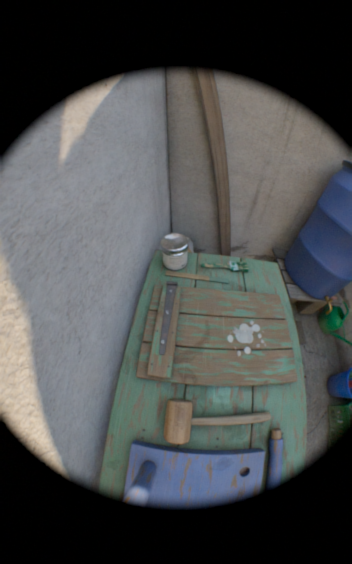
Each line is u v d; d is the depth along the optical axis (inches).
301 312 50.21
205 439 11.65
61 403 8.11
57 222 7.63
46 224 6.81
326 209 24.09
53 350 8.09
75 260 10.01
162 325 17.60
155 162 24.11
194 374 15.10
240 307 19.75
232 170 32.81
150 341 17.26
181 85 17.01
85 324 11.85
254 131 23.40
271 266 25.36
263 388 14.42
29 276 6.22
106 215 13.14
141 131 15.45
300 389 13.72
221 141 17.17
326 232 25.74
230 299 20.49
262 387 14.50
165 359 15.43
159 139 23.25
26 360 5.86
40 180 5.49
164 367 14.94
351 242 21.00
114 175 12.76
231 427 12.24
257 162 29.54
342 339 36.60
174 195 41.40
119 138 11.43
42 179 5.59
